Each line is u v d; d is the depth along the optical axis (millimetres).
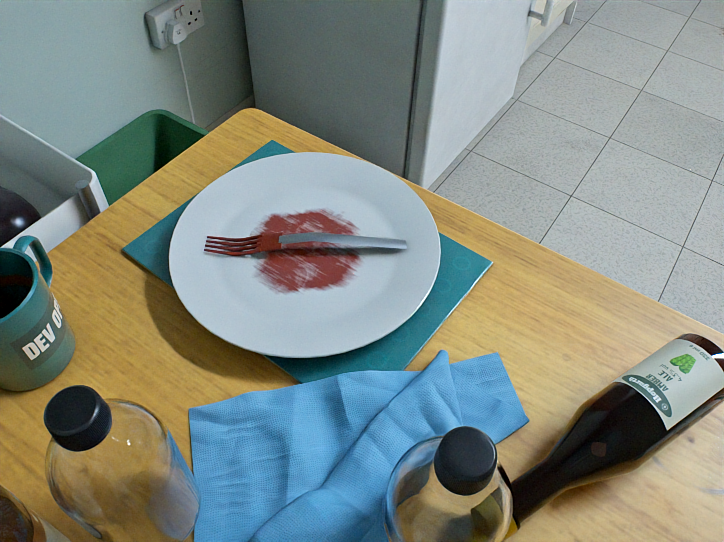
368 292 566
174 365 527
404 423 483
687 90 2114
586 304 582
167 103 1580
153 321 555
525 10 1679
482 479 297
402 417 484
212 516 446
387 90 1483
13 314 441
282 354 506
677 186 1791
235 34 1672
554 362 541
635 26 2386
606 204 1732
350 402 500
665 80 2148
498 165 1824
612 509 459
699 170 1841
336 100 1609
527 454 486
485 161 1833
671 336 562
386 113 1534
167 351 536
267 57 1656
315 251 595
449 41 1336
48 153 712
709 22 2435
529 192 1753
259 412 492
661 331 565
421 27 1323
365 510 436
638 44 2299
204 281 563
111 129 1464
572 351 548
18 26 1149
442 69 1377
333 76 1558
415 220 615
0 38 1130
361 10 1371
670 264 1596
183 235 590
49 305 481
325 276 576
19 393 505
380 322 535
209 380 519
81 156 1380
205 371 525
